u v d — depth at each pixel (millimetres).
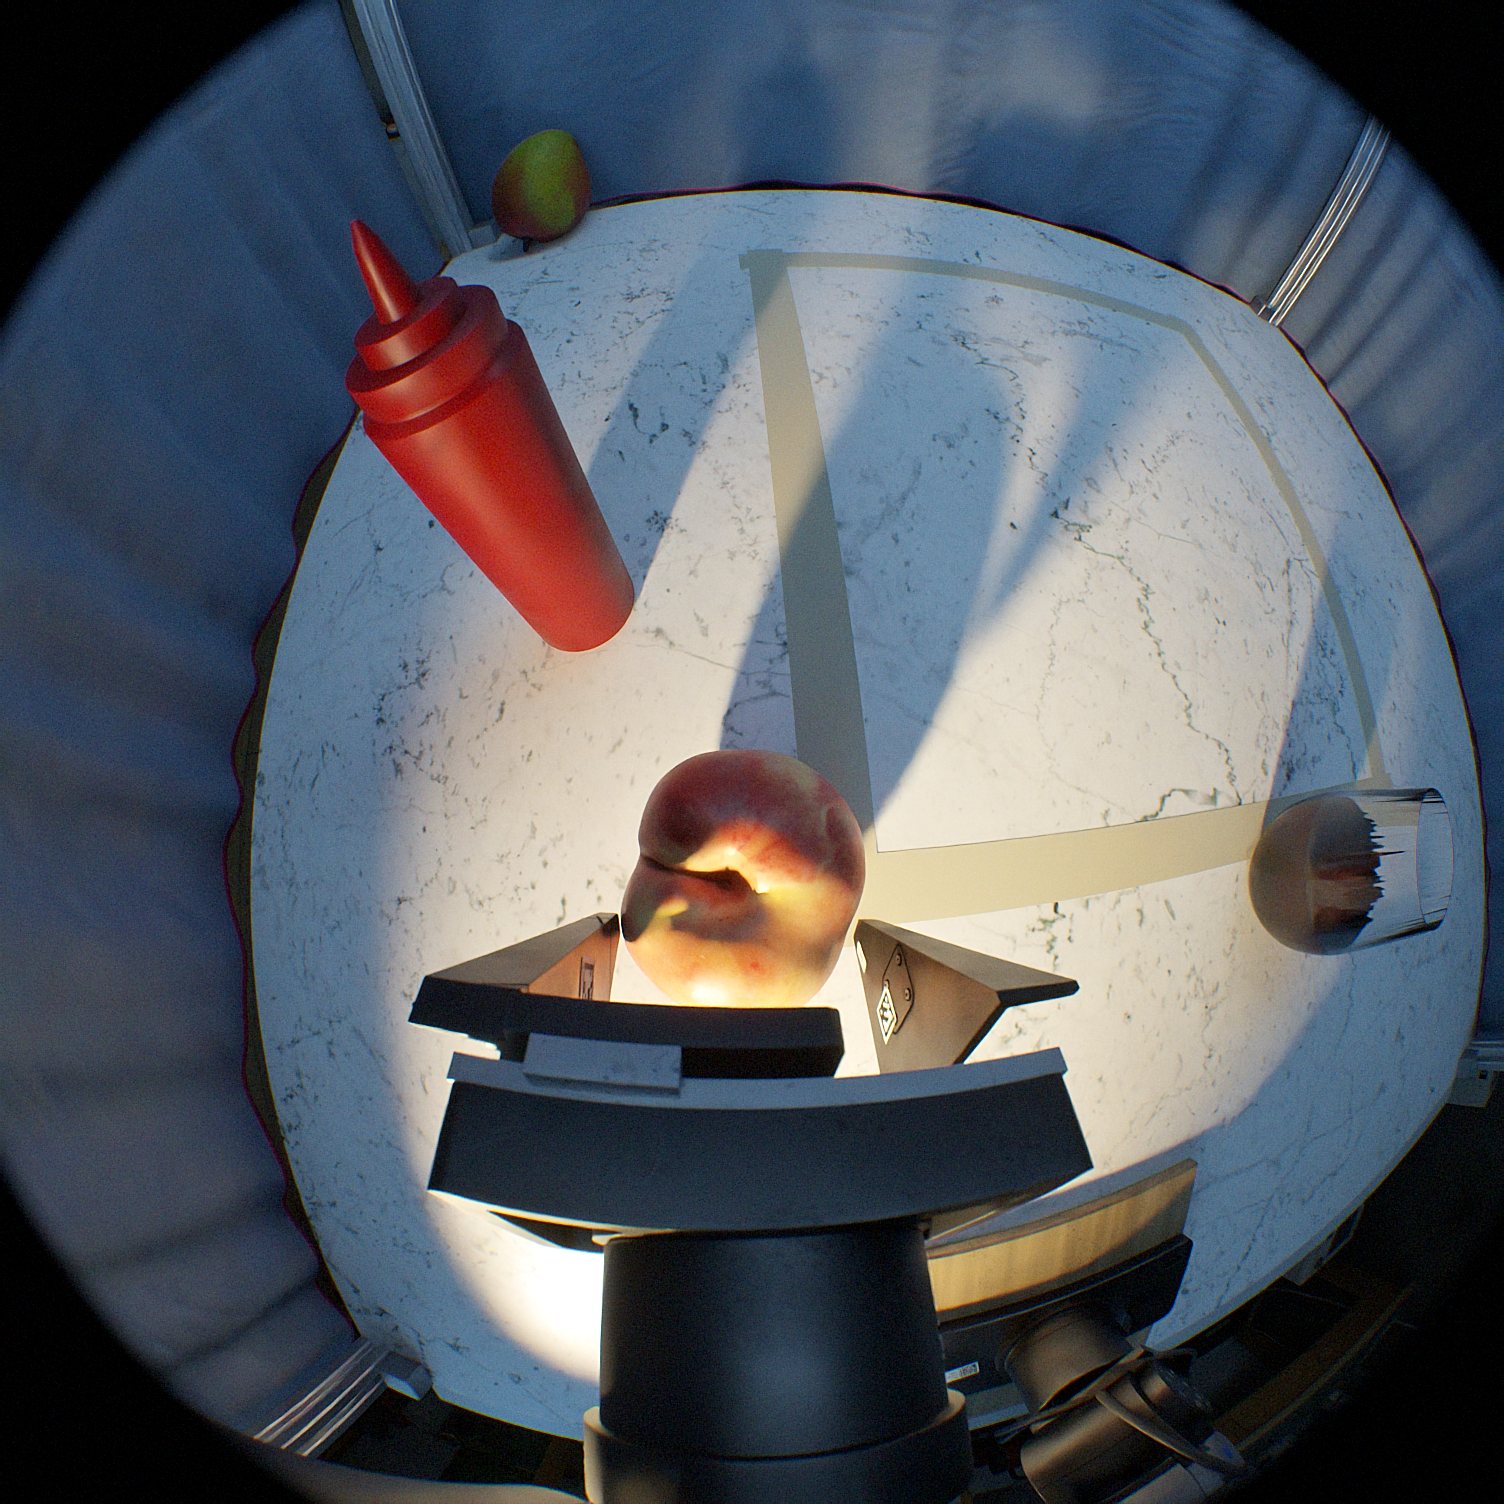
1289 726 241
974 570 263
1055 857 229
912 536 268
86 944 96
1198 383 318
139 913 143
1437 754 233
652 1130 62
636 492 277
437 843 234
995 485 277
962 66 207
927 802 236
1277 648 254
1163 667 250
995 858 229
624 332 317
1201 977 211
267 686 1106
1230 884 221
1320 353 332
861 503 273
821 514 271
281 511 270
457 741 246
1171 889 223
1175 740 241
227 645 234
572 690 250
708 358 305
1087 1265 164
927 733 243
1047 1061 73
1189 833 229
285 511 275
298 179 131
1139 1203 172
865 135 326
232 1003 197
